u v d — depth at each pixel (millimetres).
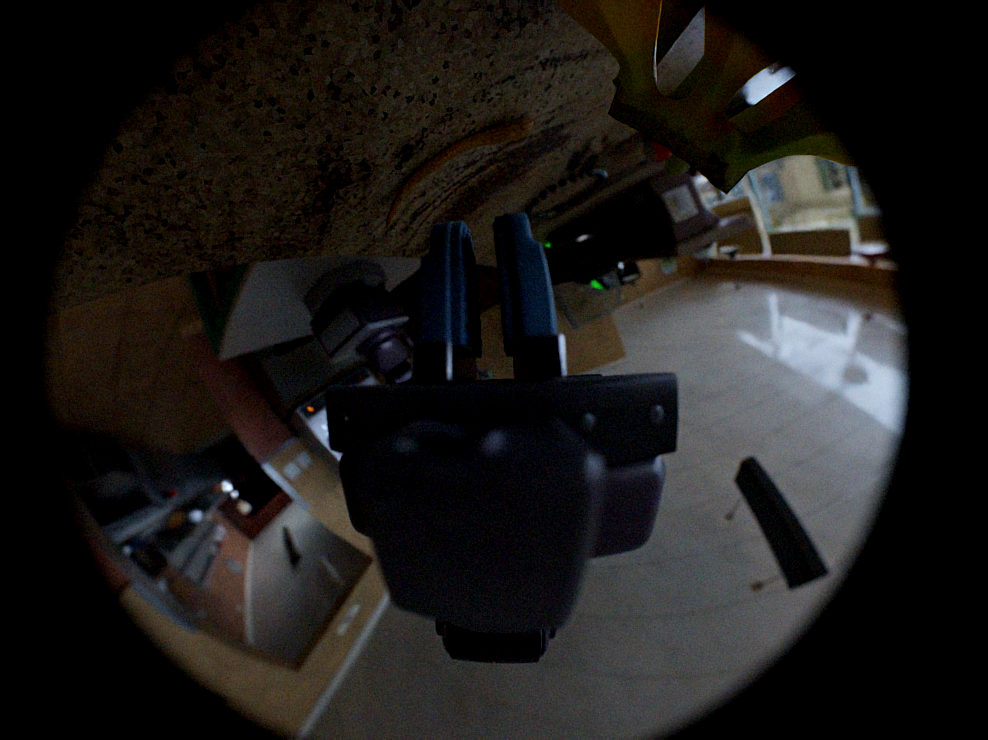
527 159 110
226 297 209
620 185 246
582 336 2061
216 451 2700
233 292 204
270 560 1395
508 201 176
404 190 88
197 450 1687
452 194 122
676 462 787
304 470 913
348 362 1480
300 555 1393
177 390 703
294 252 82
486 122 64
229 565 906
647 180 247
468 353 66
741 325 1042
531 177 141
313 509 838
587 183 197
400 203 104
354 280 380
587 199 273
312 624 564
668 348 1631
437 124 56
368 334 405
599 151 120
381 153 59
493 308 2281
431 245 53
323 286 345
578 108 62
